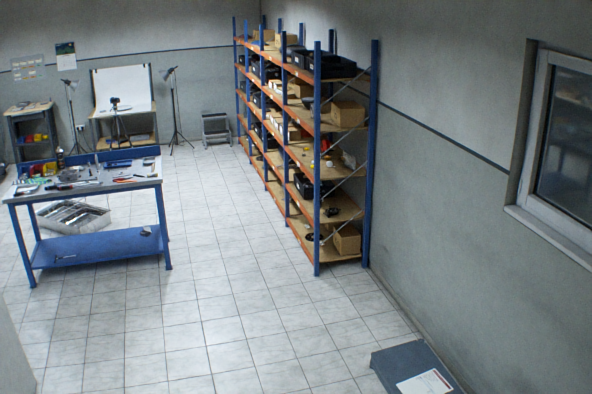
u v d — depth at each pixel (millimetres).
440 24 2764
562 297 2077
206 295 4011
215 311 3813
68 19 6557
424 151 3189
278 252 4655
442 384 2889
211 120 7873
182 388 3040
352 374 3173
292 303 3915
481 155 2584
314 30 5019
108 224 5180
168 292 4042
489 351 2698
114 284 4134
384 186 3877
